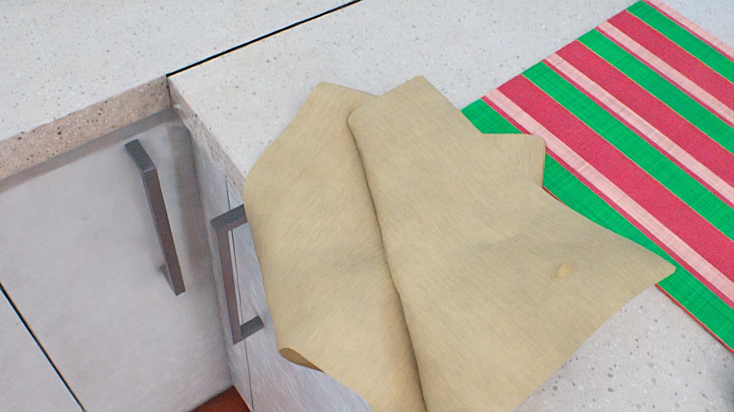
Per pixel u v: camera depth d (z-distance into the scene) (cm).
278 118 56.8
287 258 47.6
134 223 73.6
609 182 55.5
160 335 93.8
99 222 70.0
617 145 58.0
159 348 96.1
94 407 96.7
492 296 42.7
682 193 55.5
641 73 63.7
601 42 65.9
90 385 91.7
